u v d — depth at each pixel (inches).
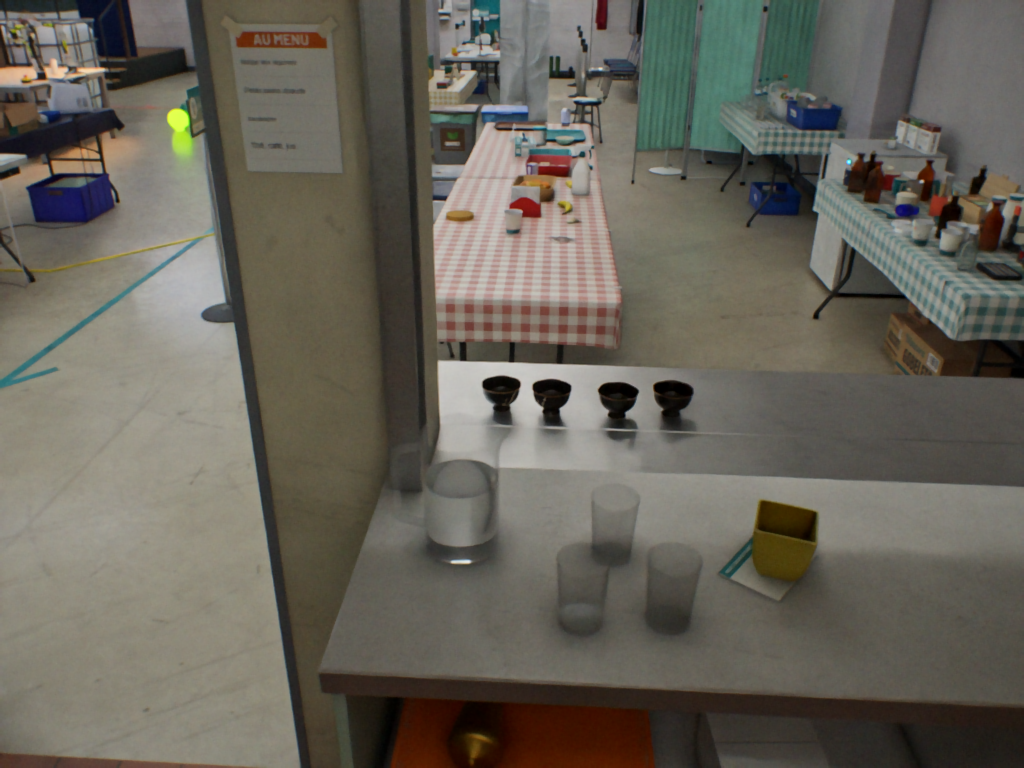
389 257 48.97
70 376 154.80
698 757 56.38
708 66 288.19
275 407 57.86
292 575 64.45
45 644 93.13
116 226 246.19
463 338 112.63
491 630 44.22
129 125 408.29
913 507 54.71
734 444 61.93
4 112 212.74
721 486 56.83
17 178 302.43
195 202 272.43
